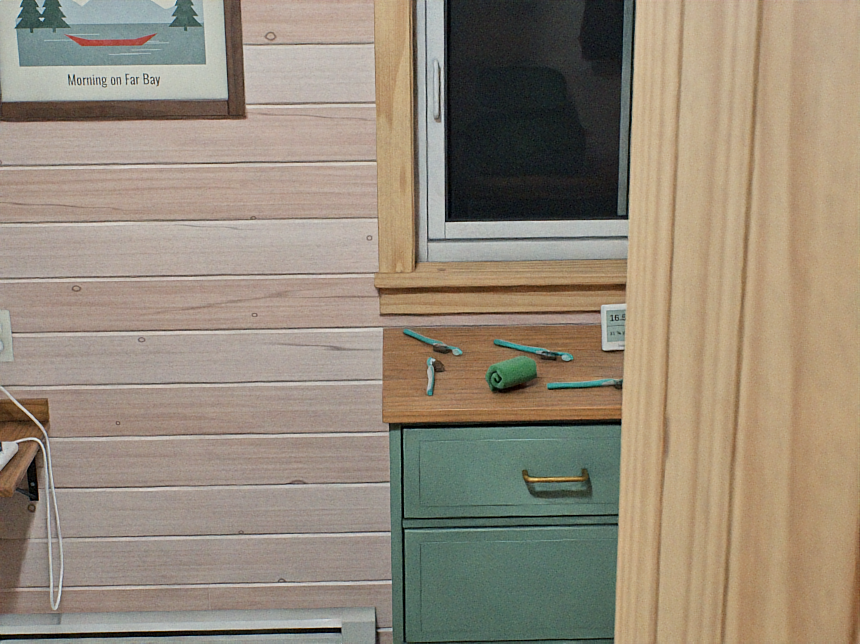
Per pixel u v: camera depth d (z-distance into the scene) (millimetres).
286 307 3185
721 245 418
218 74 3020
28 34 2985
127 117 3051
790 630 337
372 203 3121
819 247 309
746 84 382
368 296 3182
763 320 363
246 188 3103
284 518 3336
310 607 3405
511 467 2789
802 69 323
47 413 3225
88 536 3336
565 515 2834
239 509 3326
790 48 334
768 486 359
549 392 2811
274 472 3301
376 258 3157
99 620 3358
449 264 3214
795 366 331
